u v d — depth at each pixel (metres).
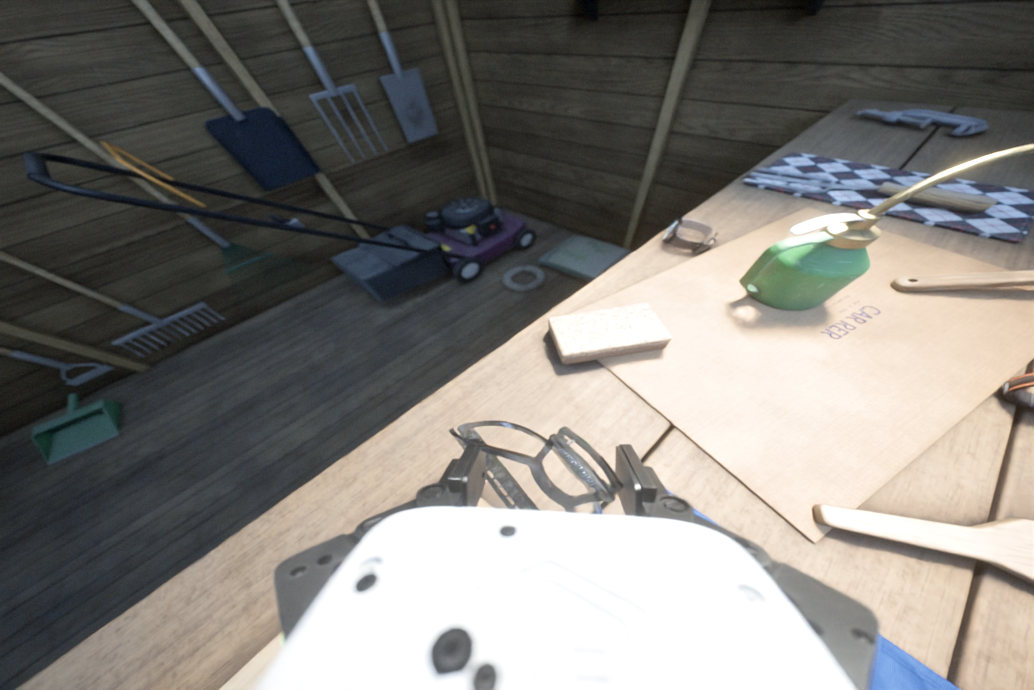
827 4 0.735
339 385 1.301
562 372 0.332
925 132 0.628
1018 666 0.178
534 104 1.413
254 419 1.229
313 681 0.052
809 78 0.840
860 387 0.290
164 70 0.962
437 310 1.546
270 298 1.635
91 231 1.077
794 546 0.221
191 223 1.167
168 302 1.355
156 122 1.017
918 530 0.211
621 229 1.655
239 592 0.231
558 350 0.331
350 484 0.275
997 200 0.418
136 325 1.333
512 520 0.088
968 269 0.375
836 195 0.501
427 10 1.289
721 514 0.237
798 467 0.251
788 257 0.317
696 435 0.274
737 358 0.321
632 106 1.165
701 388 0.303
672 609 0.063
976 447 0.253
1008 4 0.607
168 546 0.962
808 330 0.337
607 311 0.344
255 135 1.128
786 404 0.286
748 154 1.054
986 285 0.336
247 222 0.860
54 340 1.171
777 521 0.232
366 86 1.319
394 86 1.306
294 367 1.385
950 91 0.721
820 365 0.308
